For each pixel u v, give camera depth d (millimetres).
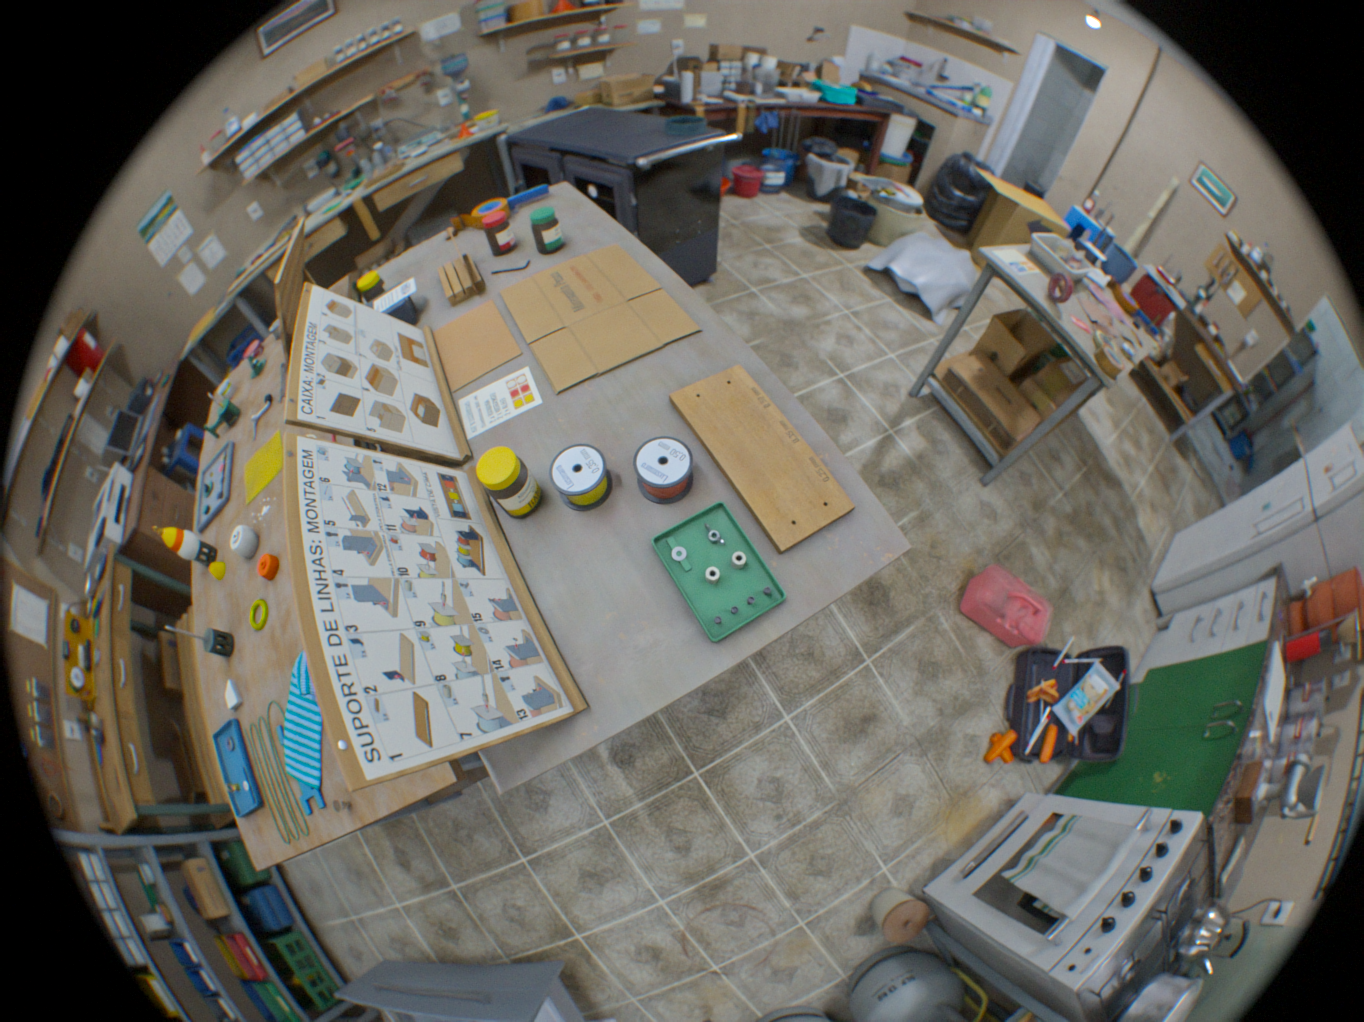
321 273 1578
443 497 570
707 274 1828
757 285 1905
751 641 595
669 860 1173
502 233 798
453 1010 612
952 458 1628
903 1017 692
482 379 726
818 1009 967
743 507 654
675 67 1519
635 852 1178
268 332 1278
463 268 804
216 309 1029
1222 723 573
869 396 1704
